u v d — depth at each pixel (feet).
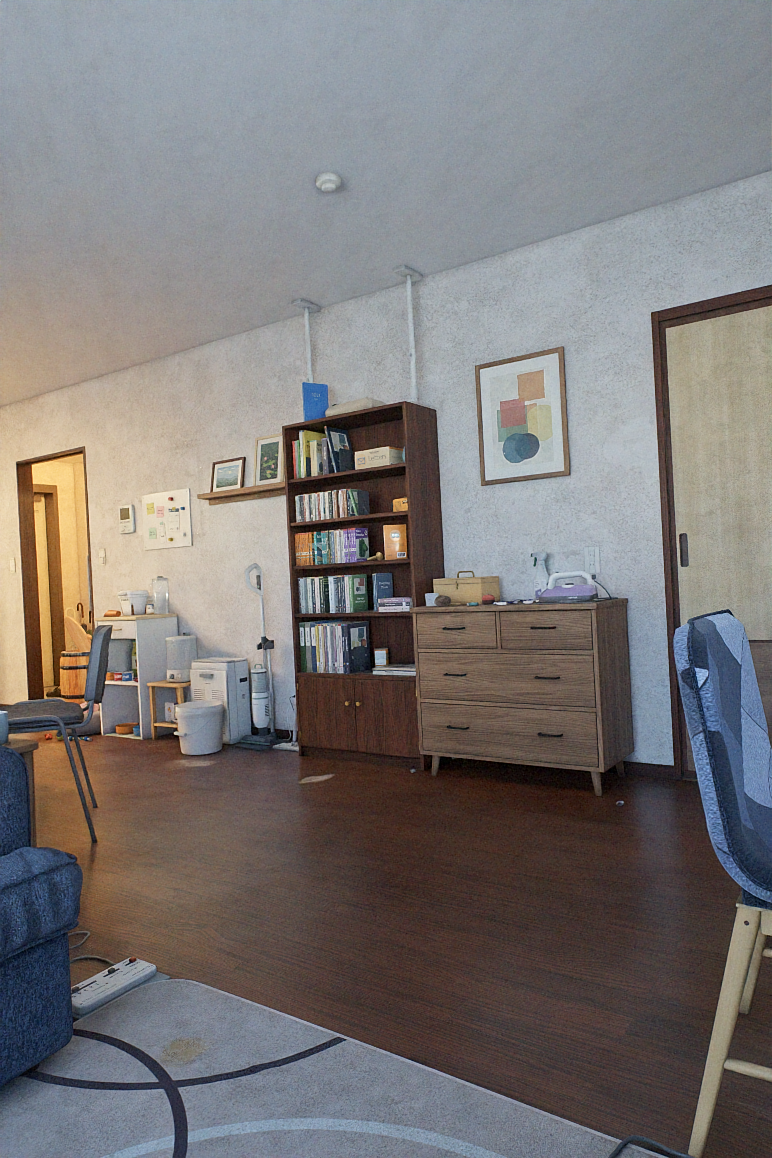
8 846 5.236
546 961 6.189
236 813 10.628
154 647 16.496
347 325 14.270
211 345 16.286
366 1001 5.740
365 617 14.170
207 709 14.404
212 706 14.461
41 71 7.582
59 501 26.199
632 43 7.618
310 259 12.342
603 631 10.598
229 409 16.046
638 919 6.838
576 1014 5.434
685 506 11.037
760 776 4.909
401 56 7.634
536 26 7.310
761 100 8.678
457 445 13.051
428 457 12.936
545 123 8.909
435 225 11.368
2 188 9.717
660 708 11.292
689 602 11.047
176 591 17.141
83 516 26.425
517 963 6.181
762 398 10.434
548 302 12.067
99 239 11.261
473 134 9.058
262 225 11.085
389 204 10.655
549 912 7.068
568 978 5.916
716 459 10.785
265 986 6.028
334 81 7.964
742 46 7.747
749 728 4.909
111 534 18.375
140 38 7.198
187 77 7.783
